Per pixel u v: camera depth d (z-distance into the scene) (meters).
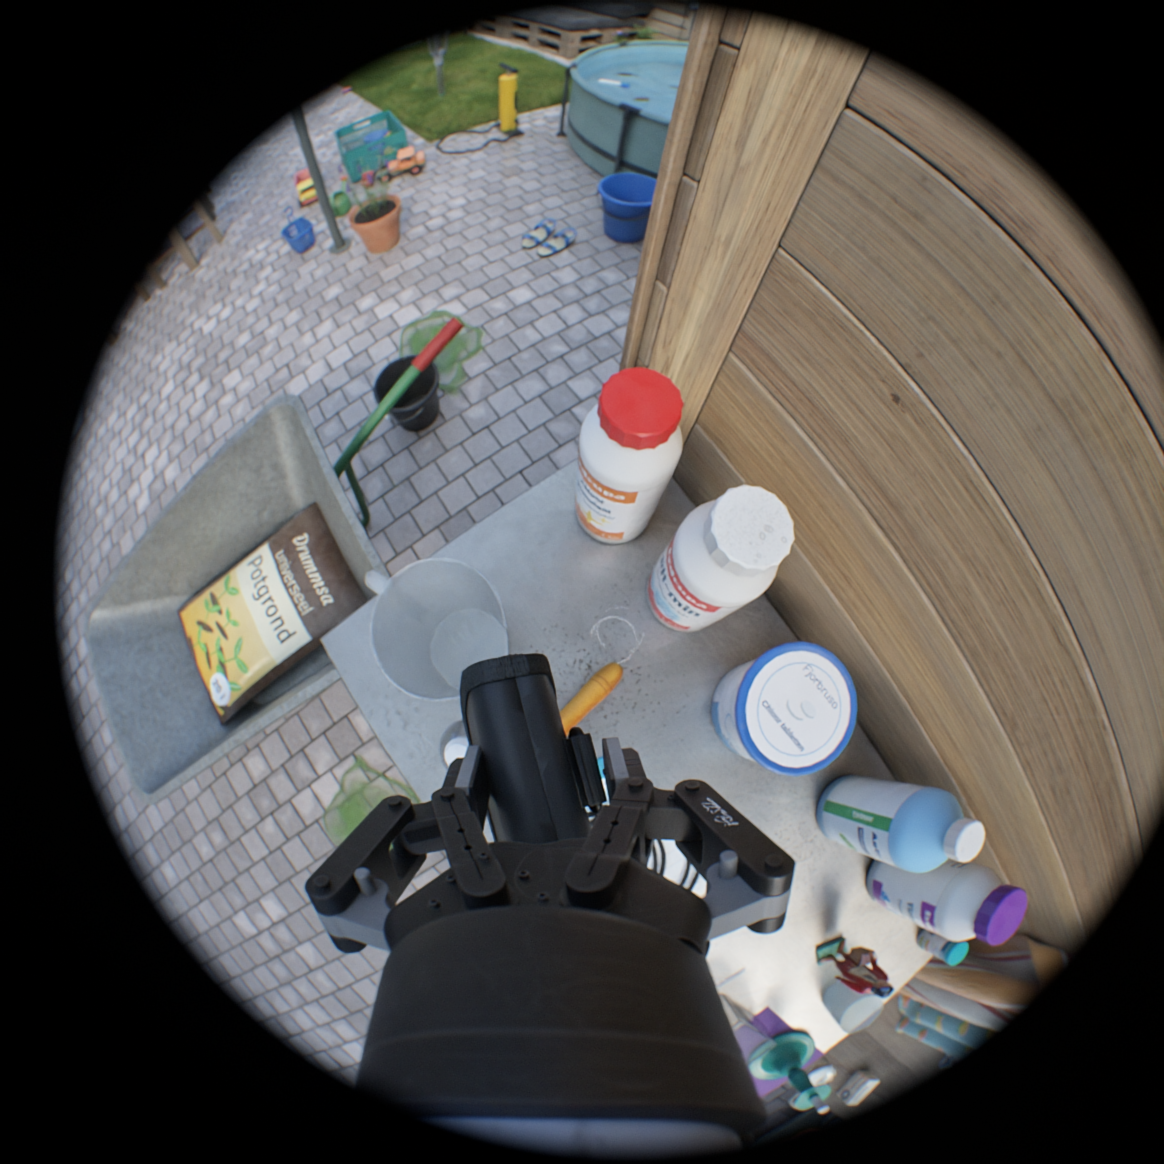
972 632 0.344
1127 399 0.145
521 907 0.079
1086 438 0.180
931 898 0.412
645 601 0.598
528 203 1.868
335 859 0.115
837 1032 0.482
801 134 0.200
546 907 0.080
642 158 1.714
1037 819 0.355
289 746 1.256
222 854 1.111
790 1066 0.425
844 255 0.248
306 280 1.643
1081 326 0.148
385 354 1.594
